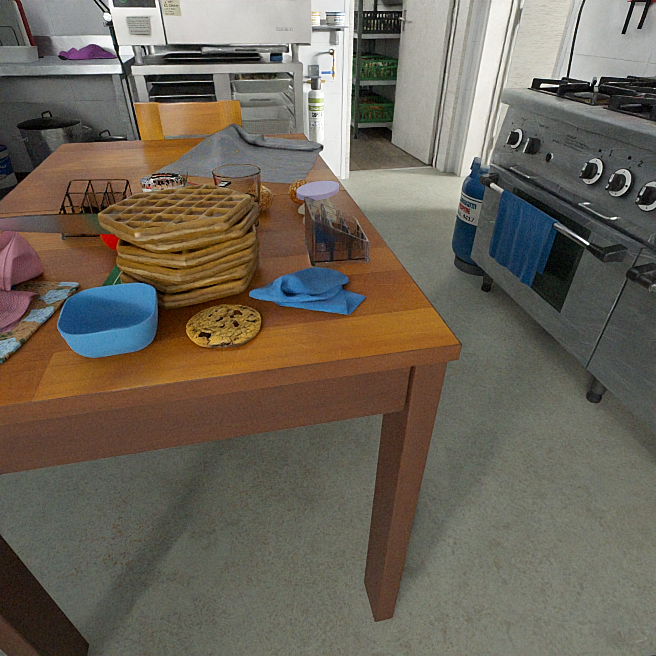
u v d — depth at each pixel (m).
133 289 0.536
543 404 1.502
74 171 1.048
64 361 0.486
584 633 0.952
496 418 1.450
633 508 1.191
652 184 1.121
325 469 1.286
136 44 2.091
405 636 0.945
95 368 0.476
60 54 2.387
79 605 0.991
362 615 0.977
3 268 0.548
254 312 0.551
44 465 0.505
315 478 1.261
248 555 1.083
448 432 1.401
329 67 3.014
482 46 3.027
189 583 1.030
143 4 2.011
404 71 3.913
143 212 0.552
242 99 2.594
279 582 1.032
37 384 0.456
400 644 0.933
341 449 1.345
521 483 1.251
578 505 1.197
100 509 1.181
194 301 0.568
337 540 1.115
